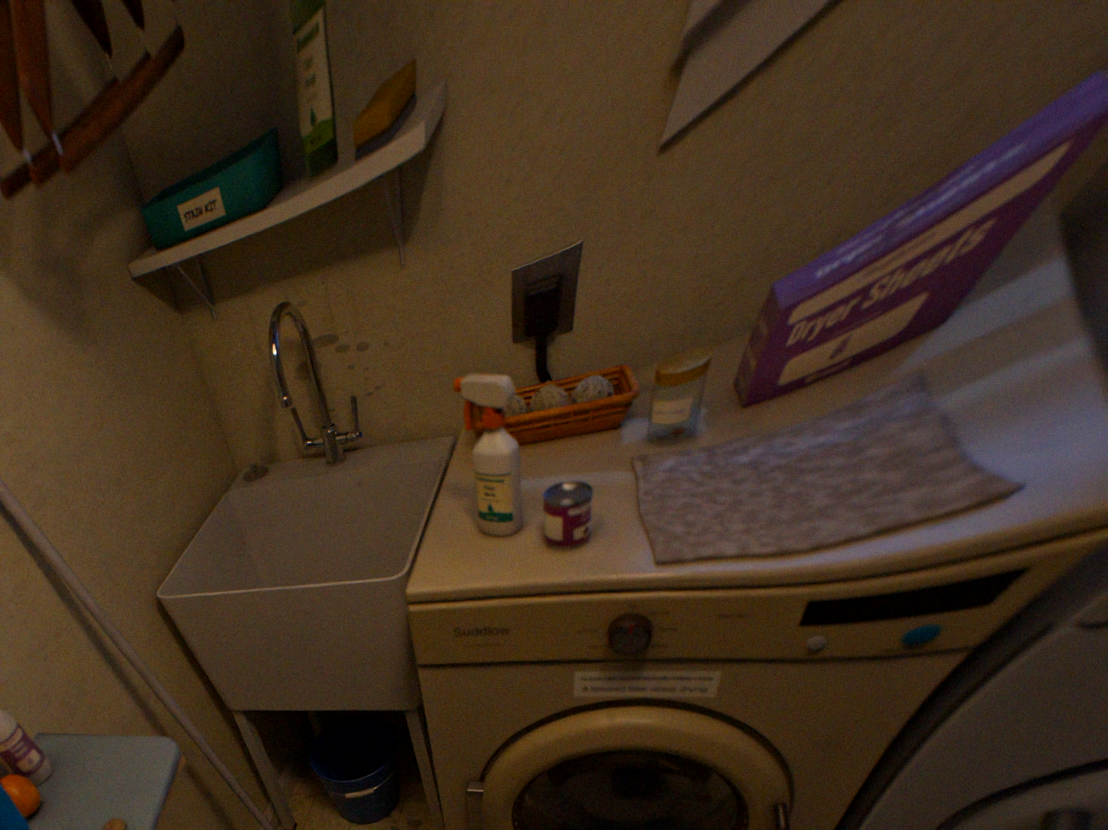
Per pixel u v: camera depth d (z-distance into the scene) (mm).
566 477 1011
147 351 1316
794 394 968
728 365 1083
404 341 1330
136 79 944
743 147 1073
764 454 896
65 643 1187
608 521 908
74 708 1219
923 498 747
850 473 816
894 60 1045
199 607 1342
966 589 728
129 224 1246
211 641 1417
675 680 926
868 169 1083
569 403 1077
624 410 1030
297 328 1291
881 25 1034
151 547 1392
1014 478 734
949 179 922
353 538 1593
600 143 1083
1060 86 1065
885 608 753
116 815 943
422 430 1471
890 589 737
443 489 1093
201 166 1223
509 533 948
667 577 807
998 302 920
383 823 1944
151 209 1176
